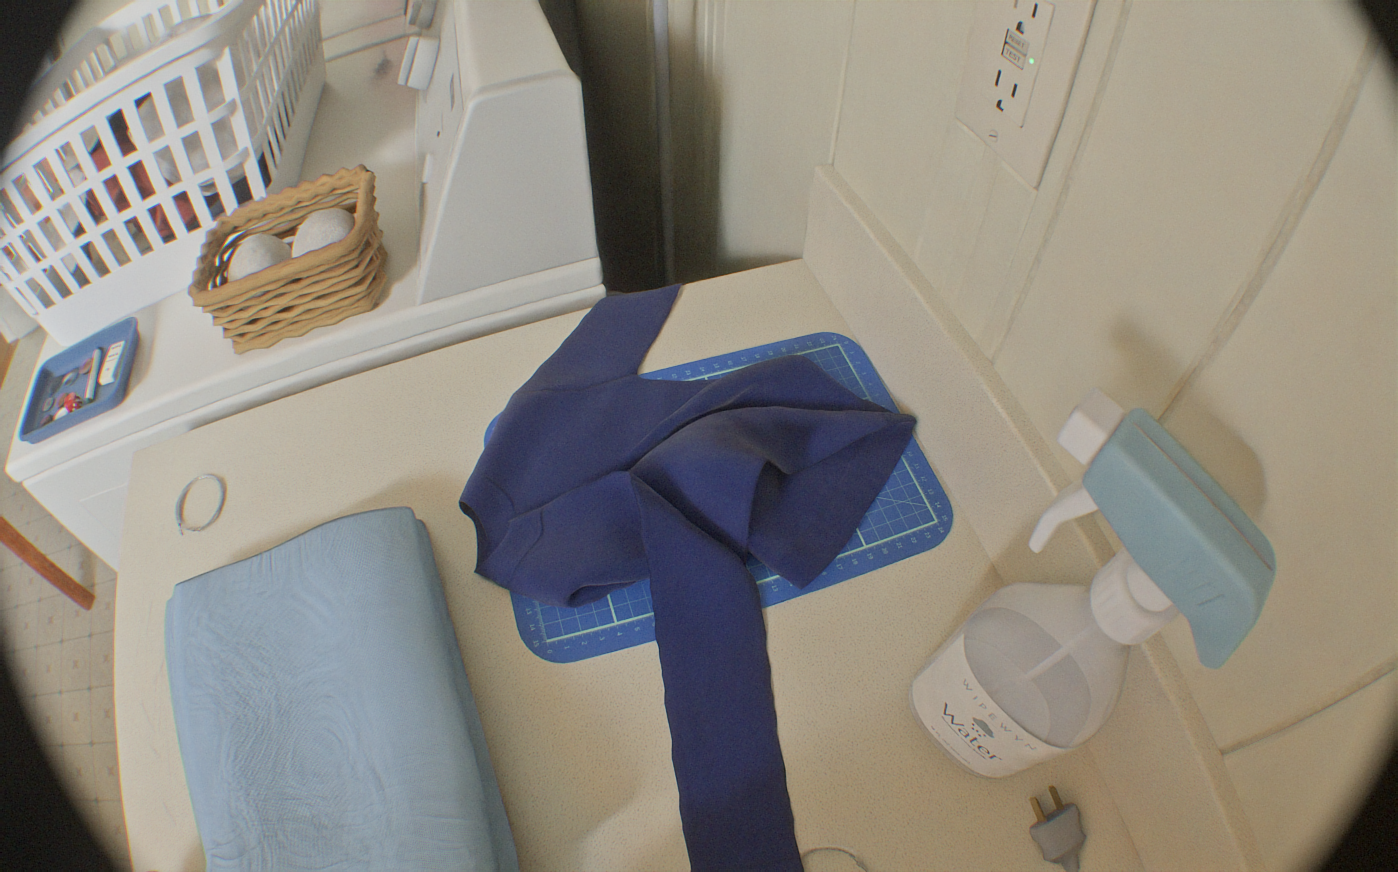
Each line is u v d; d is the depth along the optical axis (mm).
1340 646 159
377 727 277
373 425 439
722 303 516
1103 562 292
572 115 435
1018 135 287
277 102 535
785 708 338
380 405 450
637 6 850
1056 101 254
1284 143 152
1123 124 224
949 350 382
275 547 345
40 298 454
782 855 285
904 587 381
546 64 426
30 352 1691
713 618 362
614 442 432
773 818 299
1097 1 209
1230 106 169
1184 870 228
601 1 1057
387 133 686
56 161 335
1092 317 279
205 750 254
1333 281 149
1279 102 148
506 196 465
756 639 360
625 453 427
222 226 470
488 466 406
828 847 288
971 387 370
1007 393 355
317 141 689
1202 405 225
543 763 314
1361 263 135
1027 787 304
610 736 326
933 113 347
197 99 391
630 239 1361
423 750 271
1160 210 221
